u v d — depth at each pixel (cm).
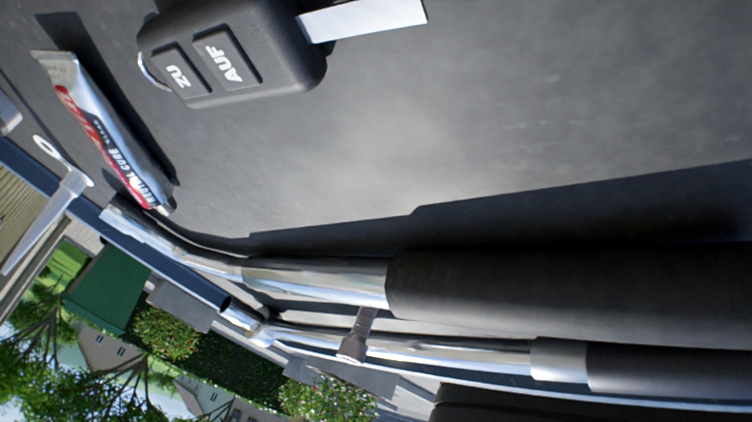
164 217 28.6
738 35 6.0
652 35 6.9
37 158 30.4
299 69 9.5
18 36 15.0
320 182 16.2
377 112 11.7
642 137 8.9
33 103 20.6
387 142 12.7
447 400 49.8
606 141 9.4
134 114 17.1
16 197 150.3
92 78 14.2
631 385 14.9
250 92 10.6
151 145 19.1
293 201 18.4
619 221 11.6
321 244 21.5
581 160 10.3
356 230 18.6
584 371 16.8
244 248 27.2
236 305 37.3
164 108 15.7
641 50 7.2
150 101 15.6
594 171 10.4
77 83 13.8
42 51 13.4
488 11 7.9
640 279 10.1
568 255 12.2
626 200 10.8
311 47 9.5
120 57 13.7
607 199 11.1
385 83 10.6
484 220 14.3
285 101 12.7
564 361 17.5
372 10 8.0
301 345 46.8
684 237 11.0
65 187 26.9
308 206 18.3
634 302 10.0
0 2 13.2
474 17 8.1
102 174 26.2
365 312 24.3
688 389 13.3
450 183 13.2
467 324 14.3
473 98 10.0
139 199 19.9
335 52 10.3
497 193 12.8
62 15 12.7
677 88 7.5
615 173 10.2
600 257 11.4
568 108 9.1
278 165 16.2
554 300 11.6
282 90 10.2
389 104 11.3
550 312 11.8
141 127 17.9
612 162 9.9
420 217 15.7
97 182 28.4
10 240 210.5
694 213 10.1
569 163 10.6
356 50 10.0
